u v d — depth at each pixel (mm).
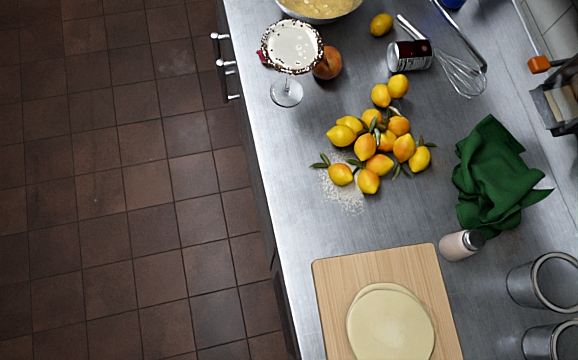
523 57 969
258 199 1389
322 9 995
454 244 817
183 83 1981
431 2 1079
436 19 1063
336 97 980
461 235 805
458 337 830
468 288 860
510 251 888
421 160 894
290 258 860
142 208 1788
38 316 1637
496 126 897
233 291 1703
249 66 993
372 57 1018
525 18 954
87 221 1759
